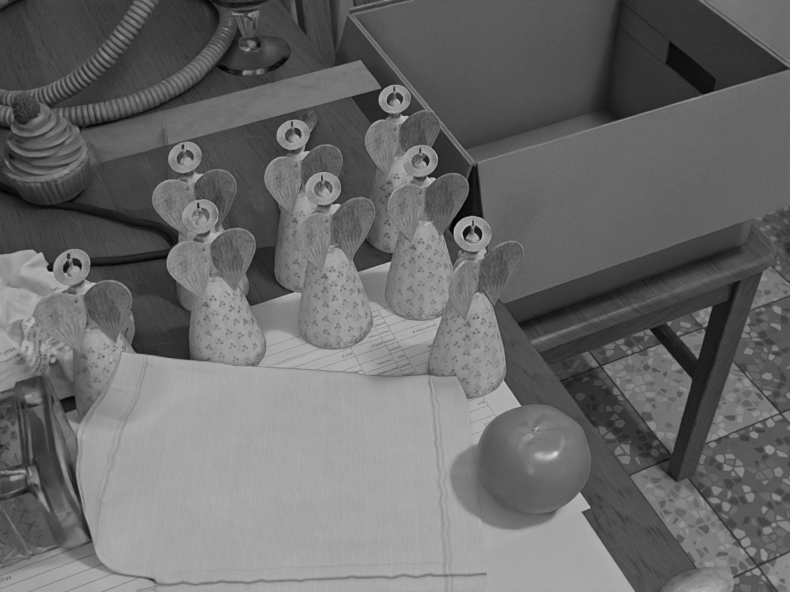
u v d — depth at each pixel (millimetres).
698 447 1434
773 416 1565
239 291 632
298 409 631
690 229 1028
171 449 612
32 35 964
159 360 632
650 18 1202
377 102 1053
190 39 952
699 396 1347
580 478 553
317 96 880
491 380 634
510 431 555
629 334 1174
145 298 708
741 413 1569
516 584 546
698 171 1003
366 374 653
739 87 982
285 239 688
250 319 645
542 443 548
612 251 1001
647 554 558
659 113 958
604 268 1005
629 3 1233
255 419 627
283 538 566
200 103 876
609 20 1260
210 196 645
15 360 669
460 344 614
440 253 662
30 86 901
